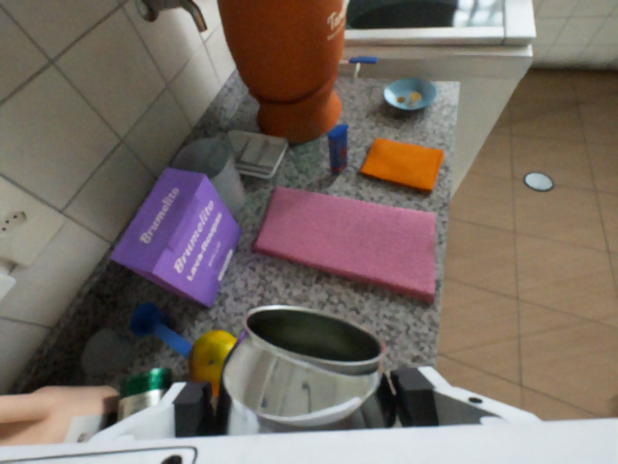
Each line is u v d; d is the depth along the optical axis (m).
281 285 0.481
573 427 0.056
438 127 0.593
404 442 0.056
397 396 0.103
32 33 0.356
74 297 0.479
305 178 0.598
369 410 0.085
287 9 0.423
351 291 0.450
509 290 1.133
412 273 0.435
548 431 0.055
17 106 0.357
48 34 0.371
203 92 0.677
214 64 0.694
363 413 0.083
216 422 0.099
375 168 0.558
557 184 1.326
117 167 0.504
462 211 1.356
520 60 0.626
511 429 0.057
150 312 0.499
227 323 0.466
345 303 0.442
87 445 0.067
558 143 1.441
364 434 0.061
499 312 1.100
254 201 0.594
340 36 0.507
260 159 0.654
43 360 0.429
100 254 0.508
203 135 0.674
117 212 0.523
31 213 0.387
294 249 0.501
